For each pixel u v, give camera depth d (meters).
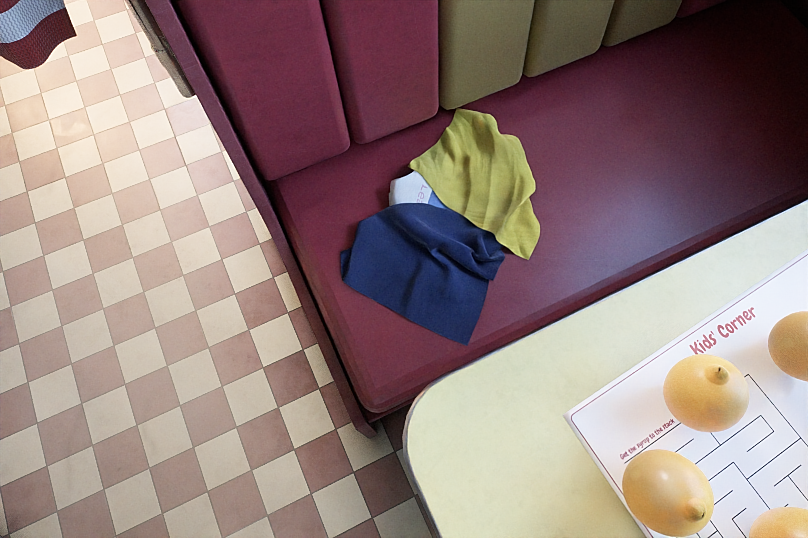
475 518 0.435
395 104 0.772
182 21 0.600
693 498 0.378
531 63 0.839
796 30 0.993
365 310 0.795
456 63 0.760
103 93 1.482
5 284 1.284
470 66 0.777
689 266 0.514
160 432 1.169
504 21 0.735
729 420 0.411
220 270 1.302
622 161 0.890
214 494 1.126
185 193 1.375
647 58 0.966
